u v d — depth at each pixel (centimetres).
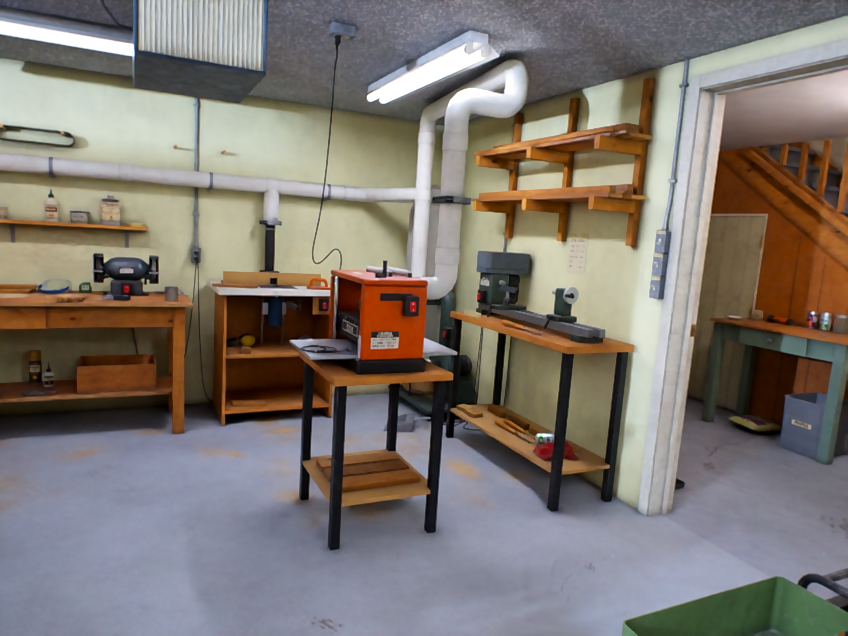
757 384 478.5
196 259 399.2
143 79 229.3
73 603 201.0
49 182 368.9
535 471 342.3
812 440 395.8
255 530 256.4
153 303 344.7
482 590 223.5
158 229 399.0
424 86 322.4
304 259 444.0
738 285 493.1
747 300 485.9
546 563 245.2
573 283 343.8
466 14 233.9
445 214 268.0
